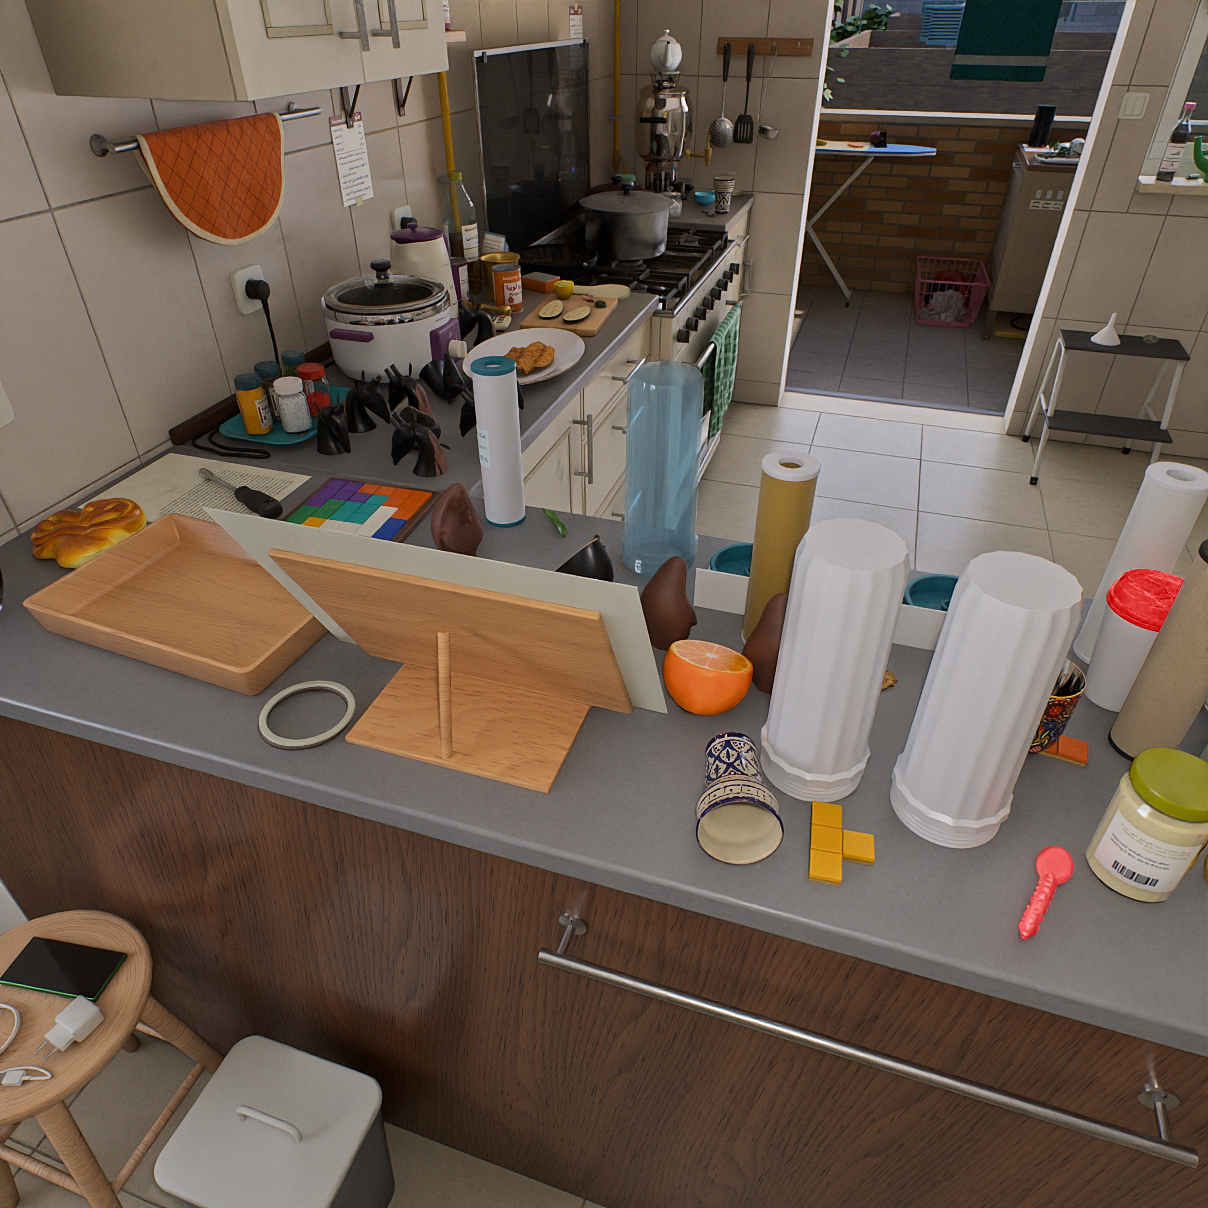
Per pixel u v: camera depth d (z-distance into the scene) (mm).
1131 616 880
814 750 809
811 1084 927
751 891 765
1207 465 3429
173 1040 1289
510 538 1265
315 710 961
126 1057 1524
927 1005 784
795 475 895
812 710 786
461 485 1153
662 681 1000
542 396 1715
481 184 2289
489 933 965
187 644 1050
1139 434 3088
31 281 1228
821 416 3839
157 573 1180
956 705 723
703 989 889
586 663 833
